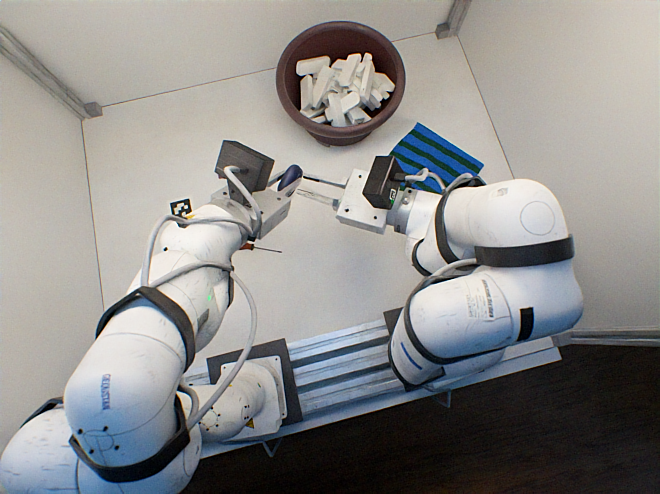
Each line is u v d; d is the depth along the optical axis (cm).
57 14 71.9
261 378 70.6
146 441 27.8
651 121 54.8
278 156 94.3
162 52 86.3
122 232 90.1
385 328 81.4
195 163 94.0
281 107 97.4
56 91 85.9
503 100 88.9
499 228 34.8
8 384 56.9
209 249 44.5
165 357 30.1
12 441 32.1
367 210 60.2
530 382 161.8
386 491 152.8
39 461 30.6
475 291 34.6
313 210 91.0
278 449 156.5
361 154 94.3
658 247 58.7
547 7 68.7
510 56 82.4
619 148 61.2
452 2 93.9
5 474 30.8
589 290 76.3
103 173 93.6
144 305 32.6
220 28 84.1
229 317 85.4
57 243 76.0
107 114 97.3
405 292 86.4
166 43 84.3
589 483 152.9
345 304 85.9
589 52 62.2
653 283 61.2
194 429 34.6
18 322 61.6
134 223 90.6
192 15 79.3
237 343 84.1
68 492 30.5
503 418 158.6
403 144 93.7
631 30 54.4
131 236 89.9
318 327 84.8
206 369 79.0
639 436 156.7
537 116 78.6
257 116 96.9
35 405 60.8
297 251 88.8
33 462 30.6
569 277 34.1
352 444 156.8
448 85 98.6
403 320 39.2
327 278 87.3
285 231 89.9
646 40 52.6
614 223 65.9
